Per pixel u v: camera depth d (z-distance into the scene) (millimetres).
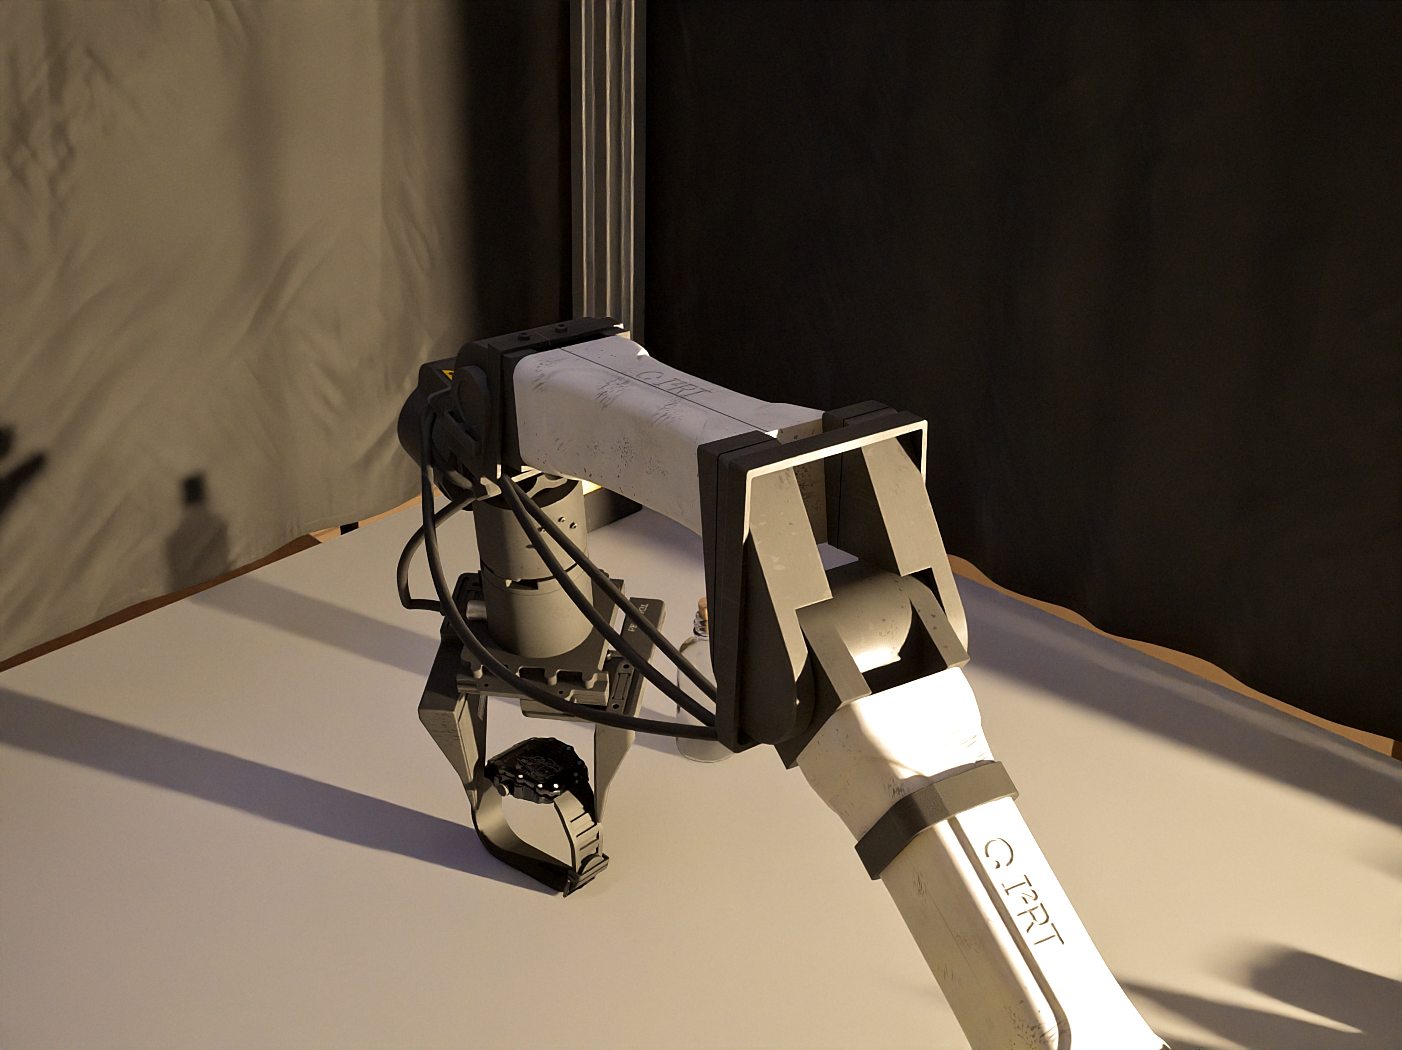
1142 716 1483
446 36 1627
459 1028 1199
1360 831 1372
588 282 1771
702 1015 1212
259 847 1339
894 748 942
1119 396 1513
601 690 1233
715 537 971
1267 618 1490
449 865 1326
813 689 952
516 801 1385
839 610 965
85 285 1481
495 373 1129
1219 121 1400
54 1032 1191
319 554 1660
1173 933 1281
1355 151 1345
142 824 1358
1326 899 1311
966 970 929
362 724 1459
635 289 1774
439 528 1700
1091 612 1586
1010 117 1513
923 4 1518
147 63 1455
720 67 1661
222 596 1603
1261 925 1289
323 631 1562
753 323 1726
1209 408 1477
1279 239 1405
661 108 1729
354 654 1536
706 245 1726
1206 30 1384
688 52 1683
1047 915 926
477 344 1143
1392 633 1435
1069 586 1600
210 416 1578
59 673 1508
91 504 1537
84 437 1516
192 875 1314
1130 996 1231
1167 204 1440
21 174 1417
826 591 960
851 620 965
